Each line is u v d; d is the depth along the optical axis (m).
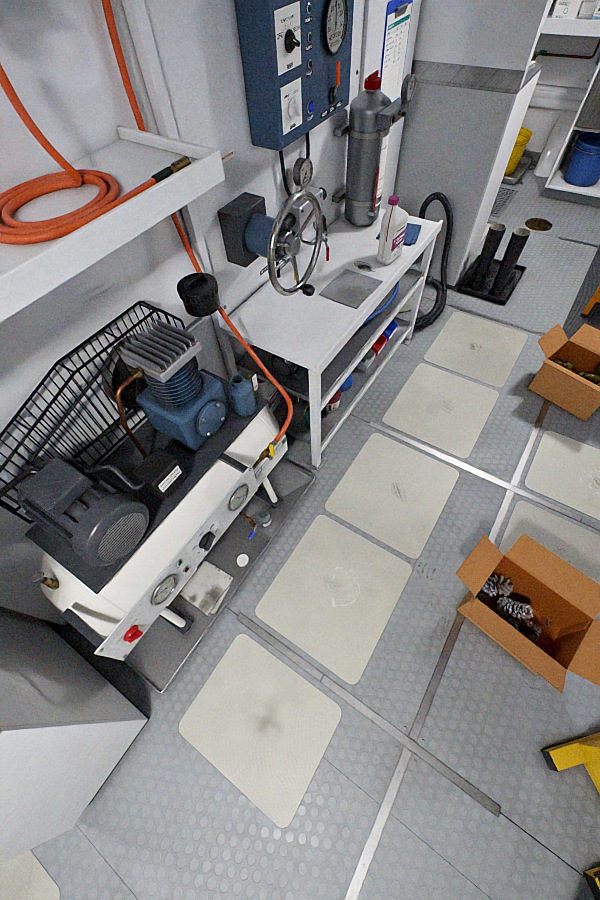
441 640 1.384
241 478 1.104
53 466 0.864
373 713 1.274
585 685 1.295
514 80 1.677
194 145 0.789
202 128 1.023
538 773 1.179
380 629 1.410
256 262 1.443
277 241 1.109
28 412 0.981
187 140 1.001
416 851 1.100
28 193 0.721
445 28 1.681
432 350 2.191
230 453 1.197
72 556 0.970
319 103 1.204
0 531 1.063
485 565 1.309
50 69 0.734
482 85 1.741
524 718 1.253
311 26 1.049
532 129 3.224
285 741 1.245
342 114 1.494
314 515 1.670
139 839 1.140
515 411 1.929
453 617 1.424
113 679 1.365
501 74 1.685
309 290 1.278
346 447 1.857
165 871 1.102
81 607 0.974
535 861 1.082
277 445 1.317
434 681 1.316
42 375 0.969
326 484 1.751
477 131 1.860
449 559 1.540
